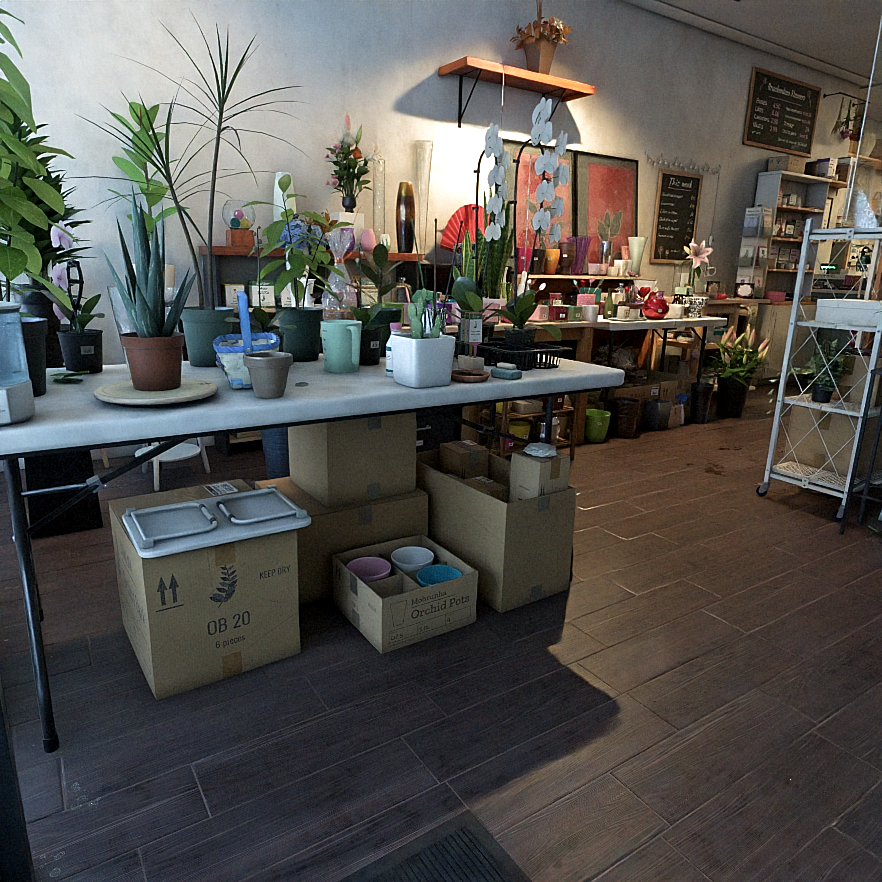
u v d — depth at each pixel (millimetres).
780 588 2249
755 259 5796
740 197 5945
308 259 2058
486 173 4391
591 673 1751
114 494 2962
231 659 1682
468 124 4230
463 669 1749
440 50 4005
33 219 1341
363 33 3722
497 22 4176
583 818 1286
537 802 1321
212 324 1895
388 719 1549
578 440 4022
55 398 1461
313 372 1896
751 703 1643
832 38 5343
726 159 5716
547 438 2255
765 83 5751
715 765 1433
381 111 3888
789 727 1560
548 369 2072
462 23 4044
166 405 1401
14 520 1413
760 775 1408
